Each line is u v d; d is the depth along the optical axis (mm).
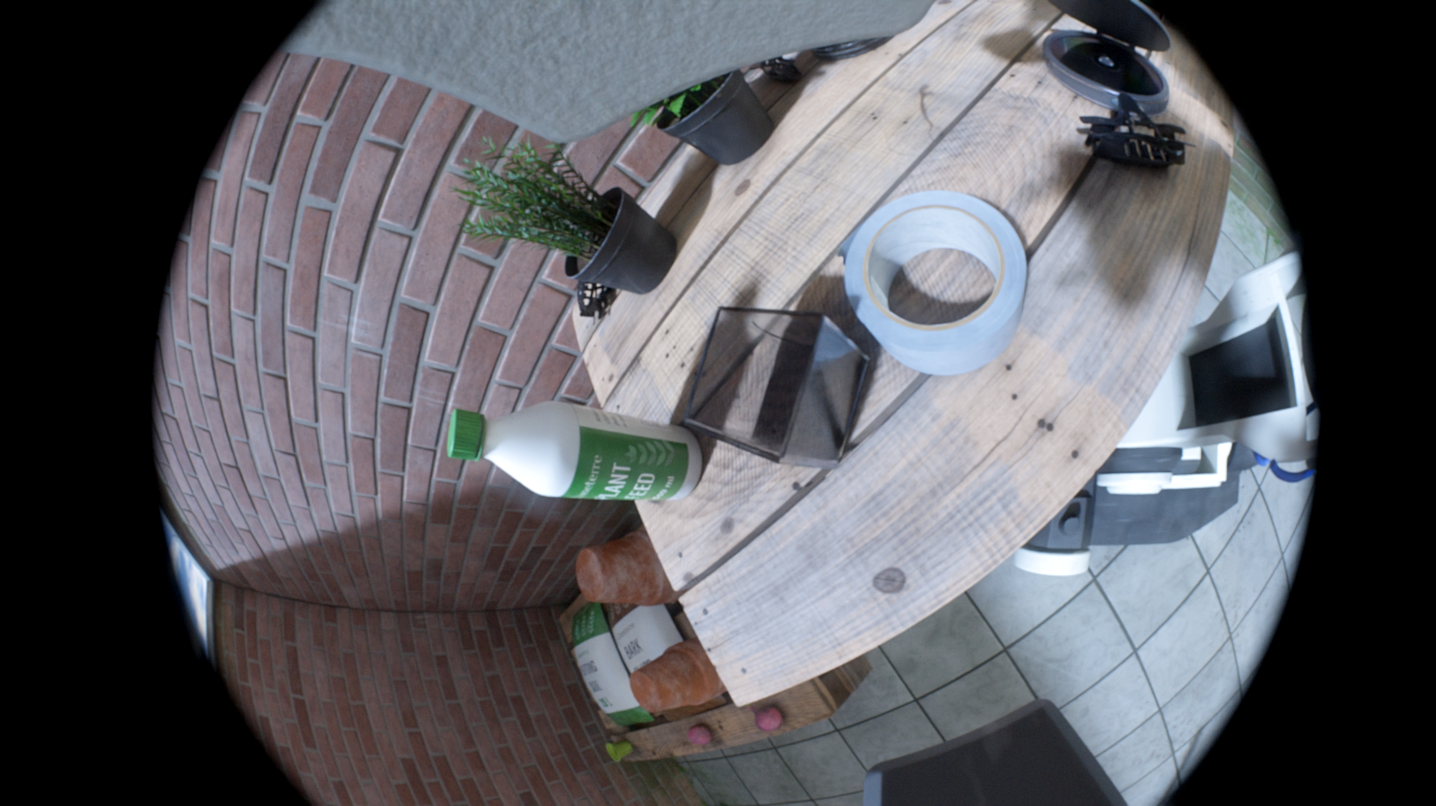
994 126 180
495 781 628
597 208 320
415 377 480
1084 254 141
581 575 755
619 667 1061
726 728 788
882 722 766
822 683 710
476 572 993
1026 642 597
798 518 245
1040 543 531
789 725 684
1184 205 74
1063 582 583
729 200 360
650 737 959
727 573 273
